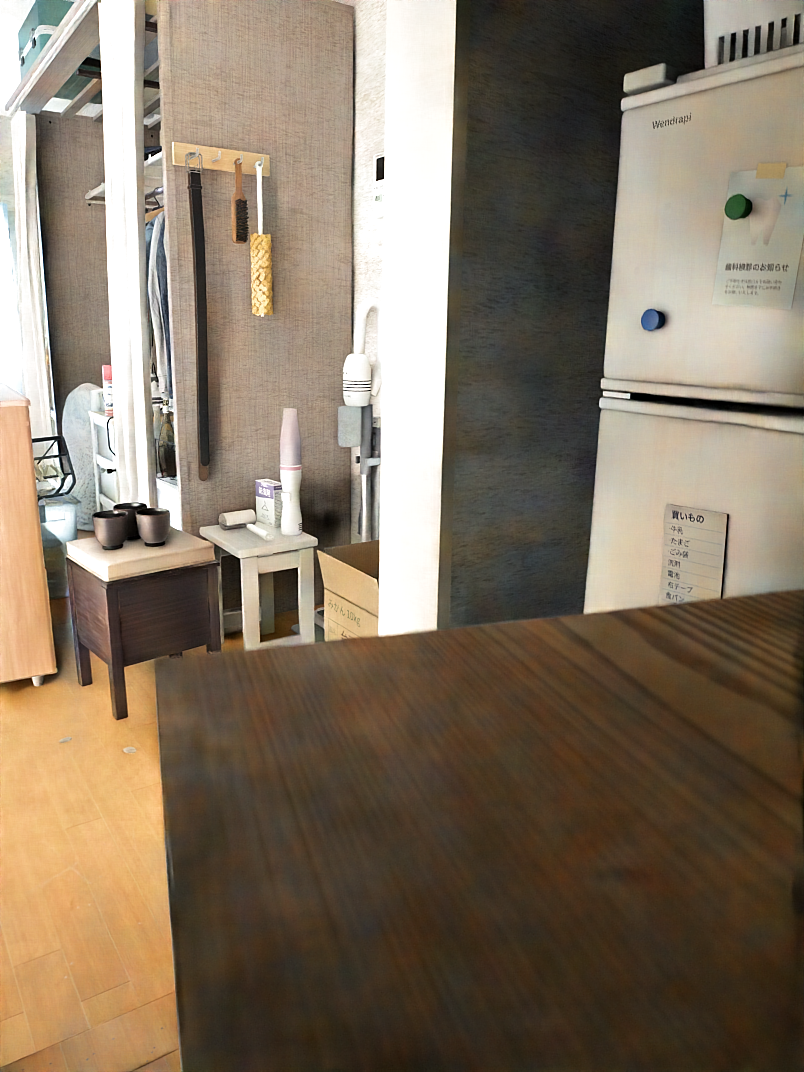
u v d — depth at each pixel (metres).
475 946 0.245
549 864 0.285
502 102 1.016
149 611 1.960
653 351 0.985
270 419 2.515
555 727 0.386
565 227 1.128
